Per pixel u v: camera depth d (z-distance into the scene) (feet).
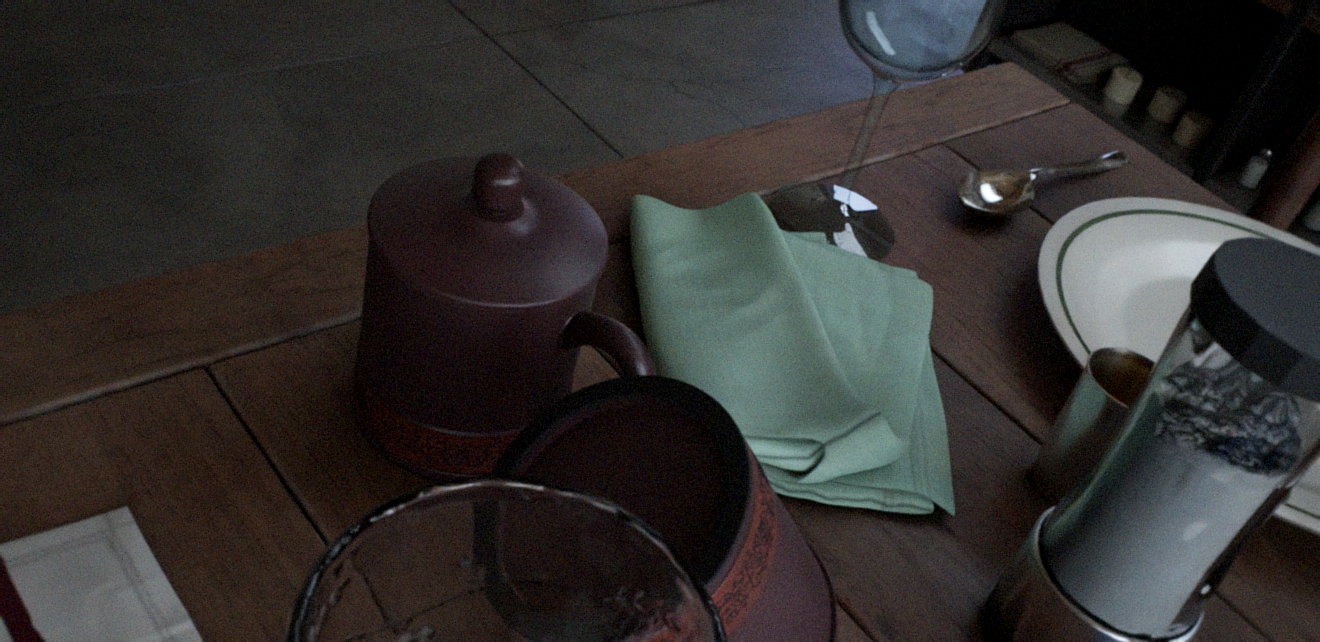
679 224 2.027
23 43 6.348
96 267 5.235
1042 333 2.110
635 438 1.197
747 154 2.331
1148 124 7.915
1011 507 1.758
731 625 1.107
